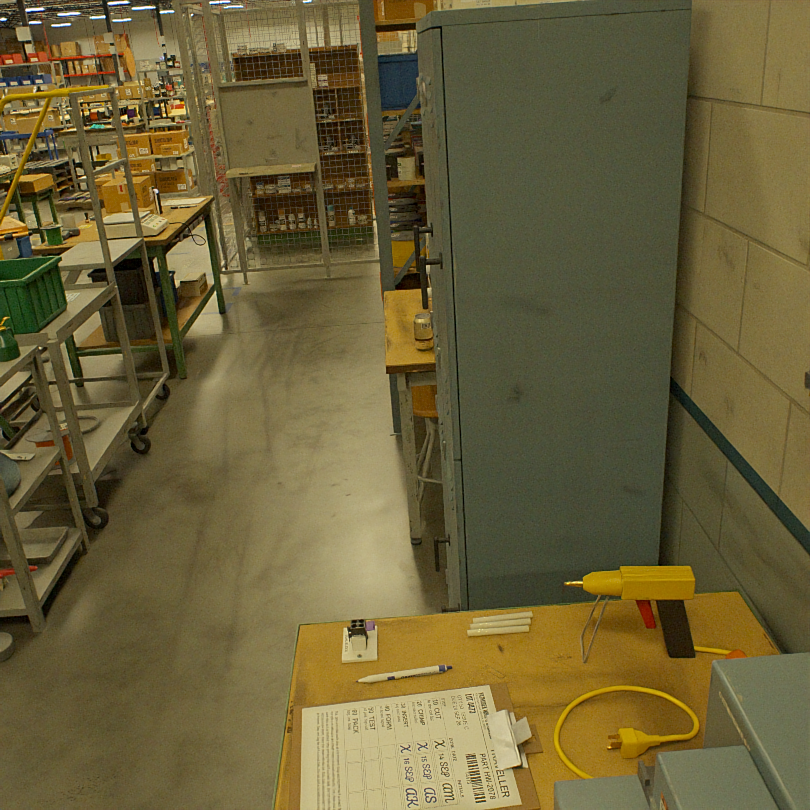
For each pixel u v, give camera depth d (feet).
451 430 5.704
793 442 4.097
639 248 5.171
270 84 21.094
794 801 2.349
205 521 11.254
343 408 14.514
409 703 3.967
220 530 11.012
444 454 6.782
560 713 3.857
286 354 17.348
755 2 4.132
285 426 13.973
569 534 5.987
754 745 2.570
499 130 4.862
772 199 4.123
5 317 9.374
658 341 5.421
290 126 21.516
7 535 8.741
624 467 5.785
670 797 2.498
